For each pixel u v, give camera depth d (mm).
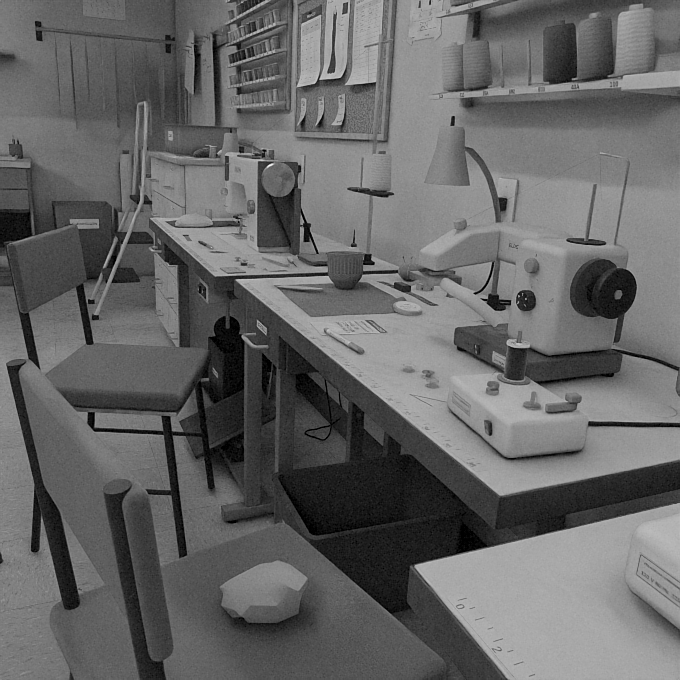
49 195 5123
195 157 2824
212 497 2094
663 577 521
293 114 2844
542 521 790
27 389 738
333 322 1299
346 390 1038
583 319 1014
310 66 2591
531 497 703
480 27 1599
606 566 610
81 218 4861
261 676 792
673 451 809
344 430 2570
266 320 1414
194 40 4539
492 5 1454
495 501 692
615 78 1147
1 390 2848
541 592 570
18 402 776
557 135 1385
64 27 4842
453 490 767
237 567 989
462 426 850
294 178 1949
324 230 2616
